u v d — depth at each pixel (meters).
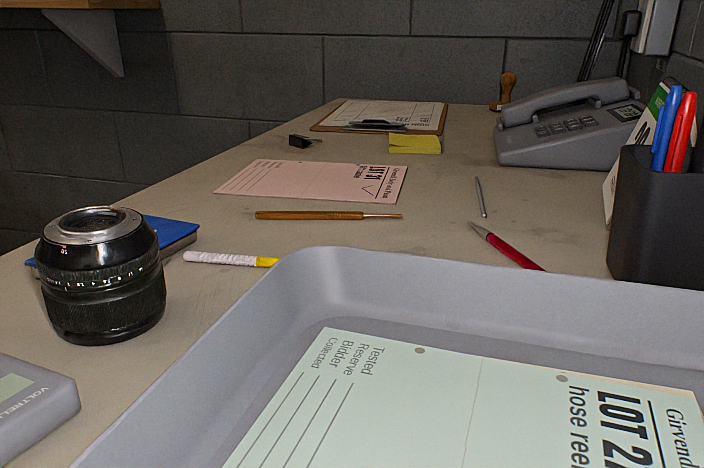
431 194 0.620
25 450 0.262
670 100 0.384
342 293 0.377
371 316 0.366
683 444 0.256
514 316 0.347
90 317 0.331
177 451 0.244
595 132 0.687
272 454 0.249
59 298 0.328
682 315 0.320
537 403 0.281
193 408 0.258
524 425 0.266
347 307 0.373
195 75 1.475
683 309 0.320
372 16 1.282
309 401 0.282
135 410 0.227
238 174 0.685
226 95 1.470
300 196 0.606
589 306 0.334
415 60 1.291
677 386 0.301
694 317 0.319
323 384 0.295
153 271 0.351
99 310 0.330
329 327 0.355
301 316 0.360
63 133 1.681
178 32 1.447
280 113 1.443
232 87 1.456
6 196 1.854
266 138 0.879
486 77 1.259
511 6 1.189
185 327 0.364
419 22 1.256
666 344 0.324
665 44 0.838
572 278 0.336
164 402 0.242
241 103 1.466
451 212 0.566
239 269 0.444
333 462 0.245
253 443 0.255
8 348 0.342
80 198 1.761
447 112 1.093
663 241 0.369
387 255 0.367
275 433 0.261
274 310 0.338
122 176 1.676
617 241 0.411
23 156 1.763
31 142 1.731
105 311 0.332
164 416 0.241
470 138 0.880
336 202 0.594
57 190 1.777
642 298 0.326
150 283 0.349
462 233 0.514
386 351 0.323
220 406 0.276
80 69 1.575
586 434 0.261
